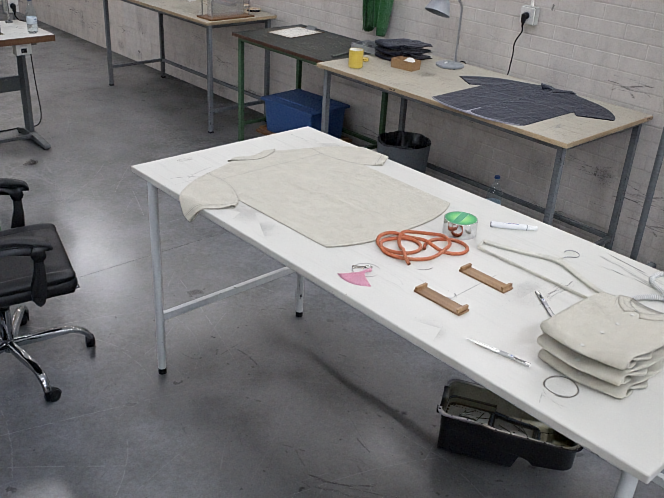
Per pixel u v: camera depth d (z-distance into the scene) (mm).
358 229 2265
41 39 4793
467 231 2234
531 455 2510
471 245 2218
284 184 2545
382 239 2179
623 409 1573
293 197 2452
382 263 2091
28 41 4744
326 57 4554
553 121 3494
